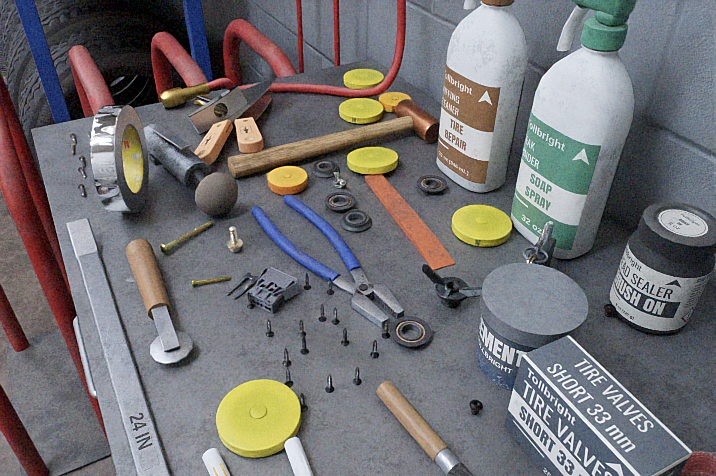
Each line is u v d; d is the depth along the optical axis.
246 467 0.457
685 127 0.615
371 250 0.663
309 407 0.500
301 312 0.587
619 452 0.373
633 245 0.546
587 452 0.396
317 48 1.357
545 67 0.761
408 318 0.571
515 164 0.808
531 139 0.622
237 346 0.552
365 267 0.640
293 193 0.747
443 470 0.447
